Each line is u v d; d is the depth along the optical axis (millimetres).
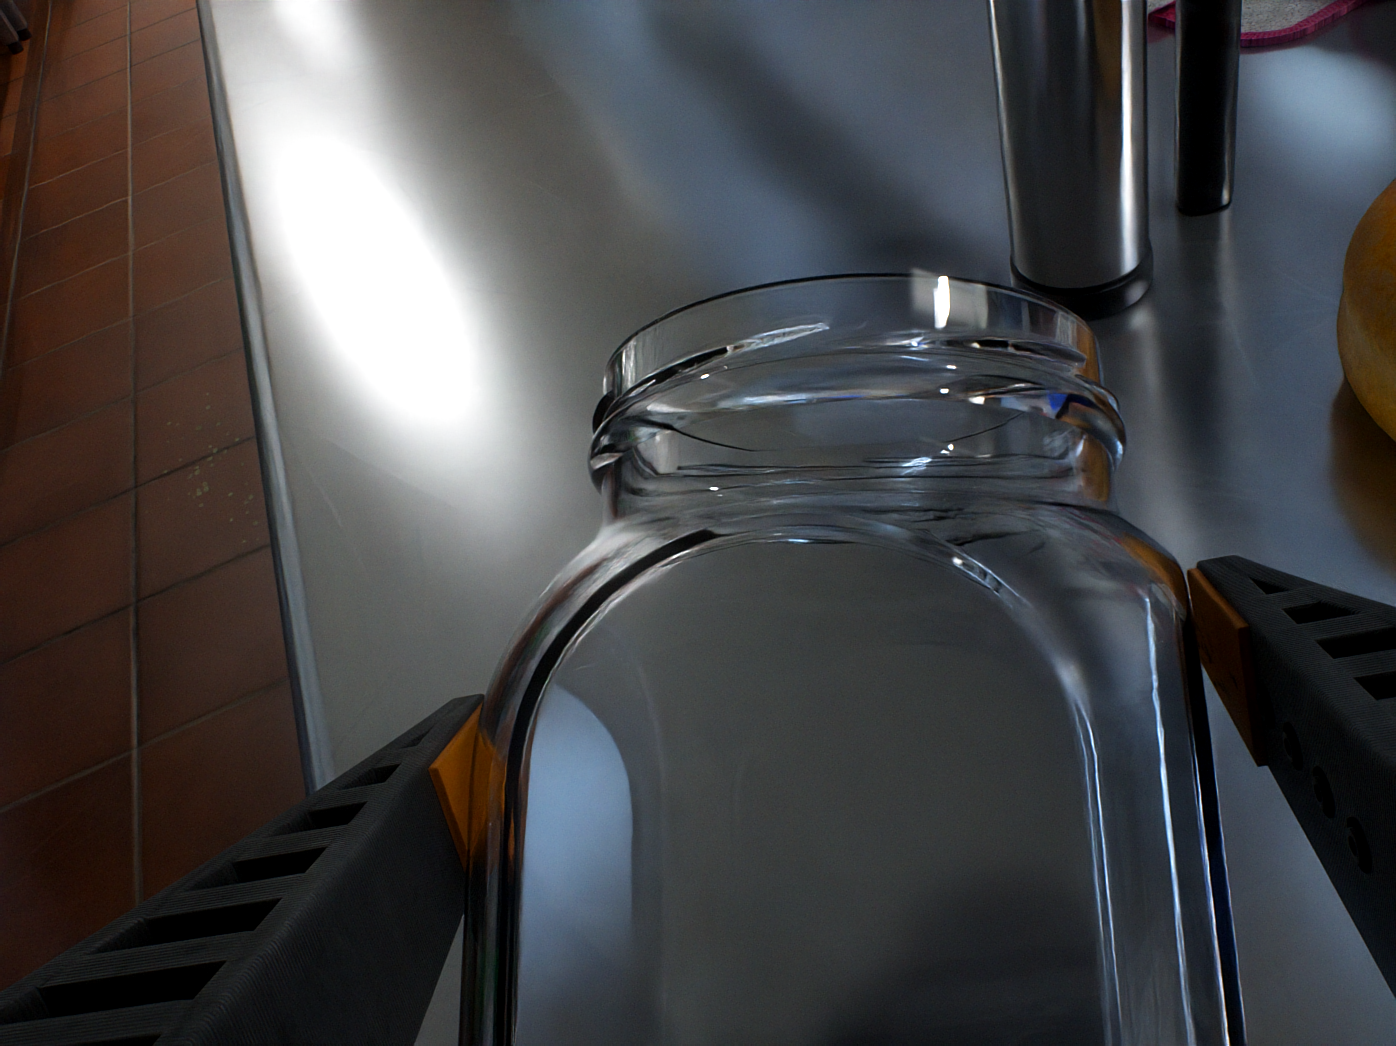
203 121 2761
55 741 1495
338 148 471
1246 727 113
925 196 350
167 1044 80
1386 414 234
